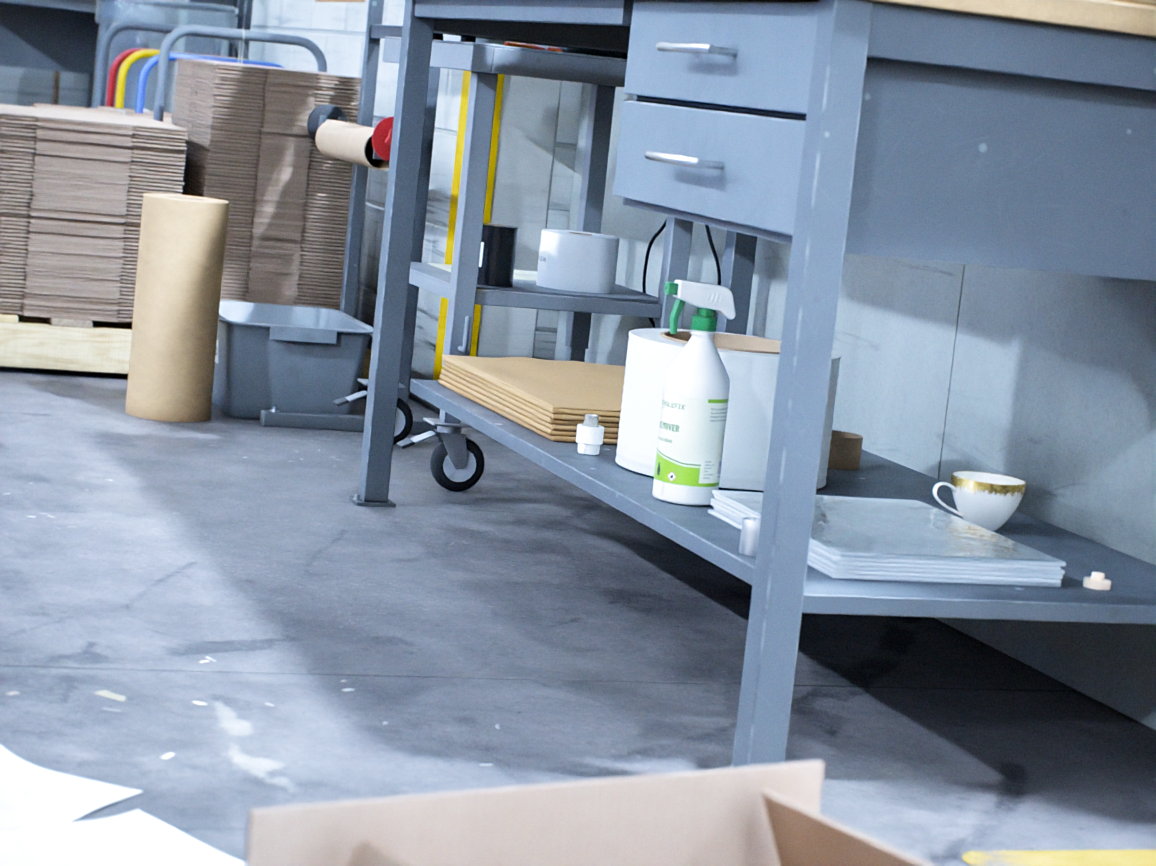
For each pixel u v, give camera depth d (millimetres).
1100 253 2898
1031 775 3046
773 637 2785
